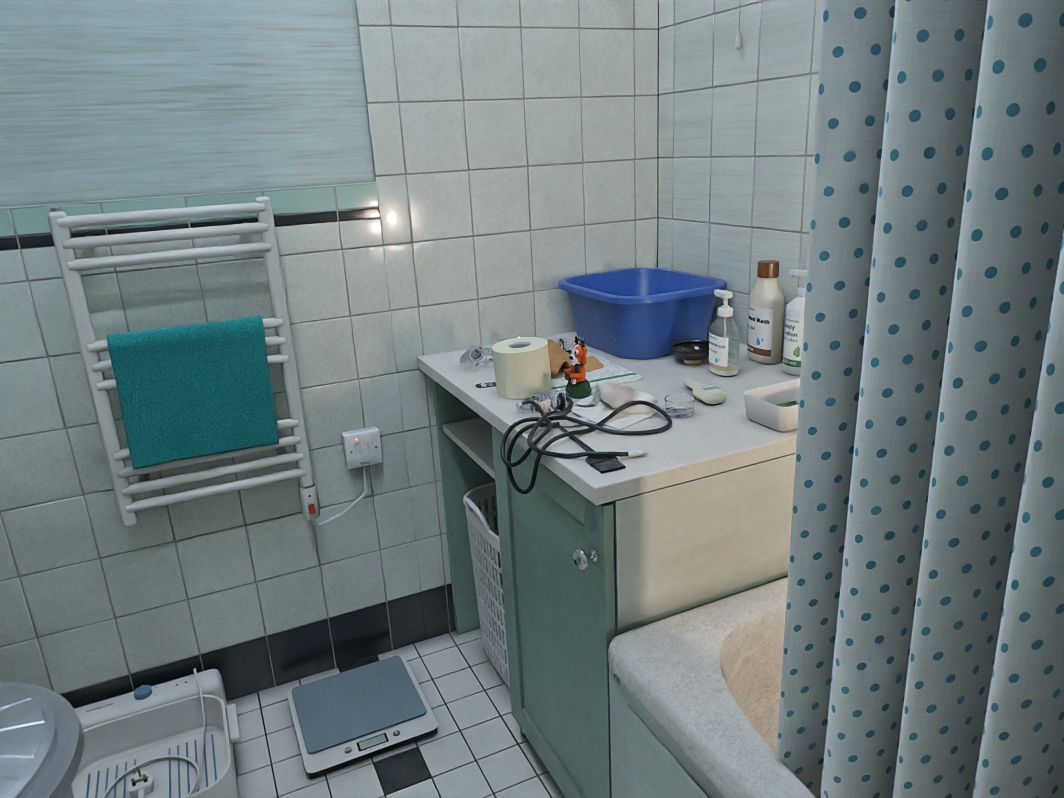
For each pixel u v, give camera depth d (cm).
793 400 139.0
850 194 72.2
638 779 117.2
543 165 188.0
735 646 118.6
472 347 177.2
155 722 173.3
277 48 157.4
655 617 122.7
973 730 77.0
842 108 69.7
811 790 96.3
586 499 117.2
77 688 174.2
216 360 159.5
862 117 70.1
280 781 165.3
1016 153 57.8
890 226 65.9
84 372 157.6
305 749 170.8
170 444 160.2
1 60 139.2
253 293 167.4
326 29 160.3
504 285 191.9
